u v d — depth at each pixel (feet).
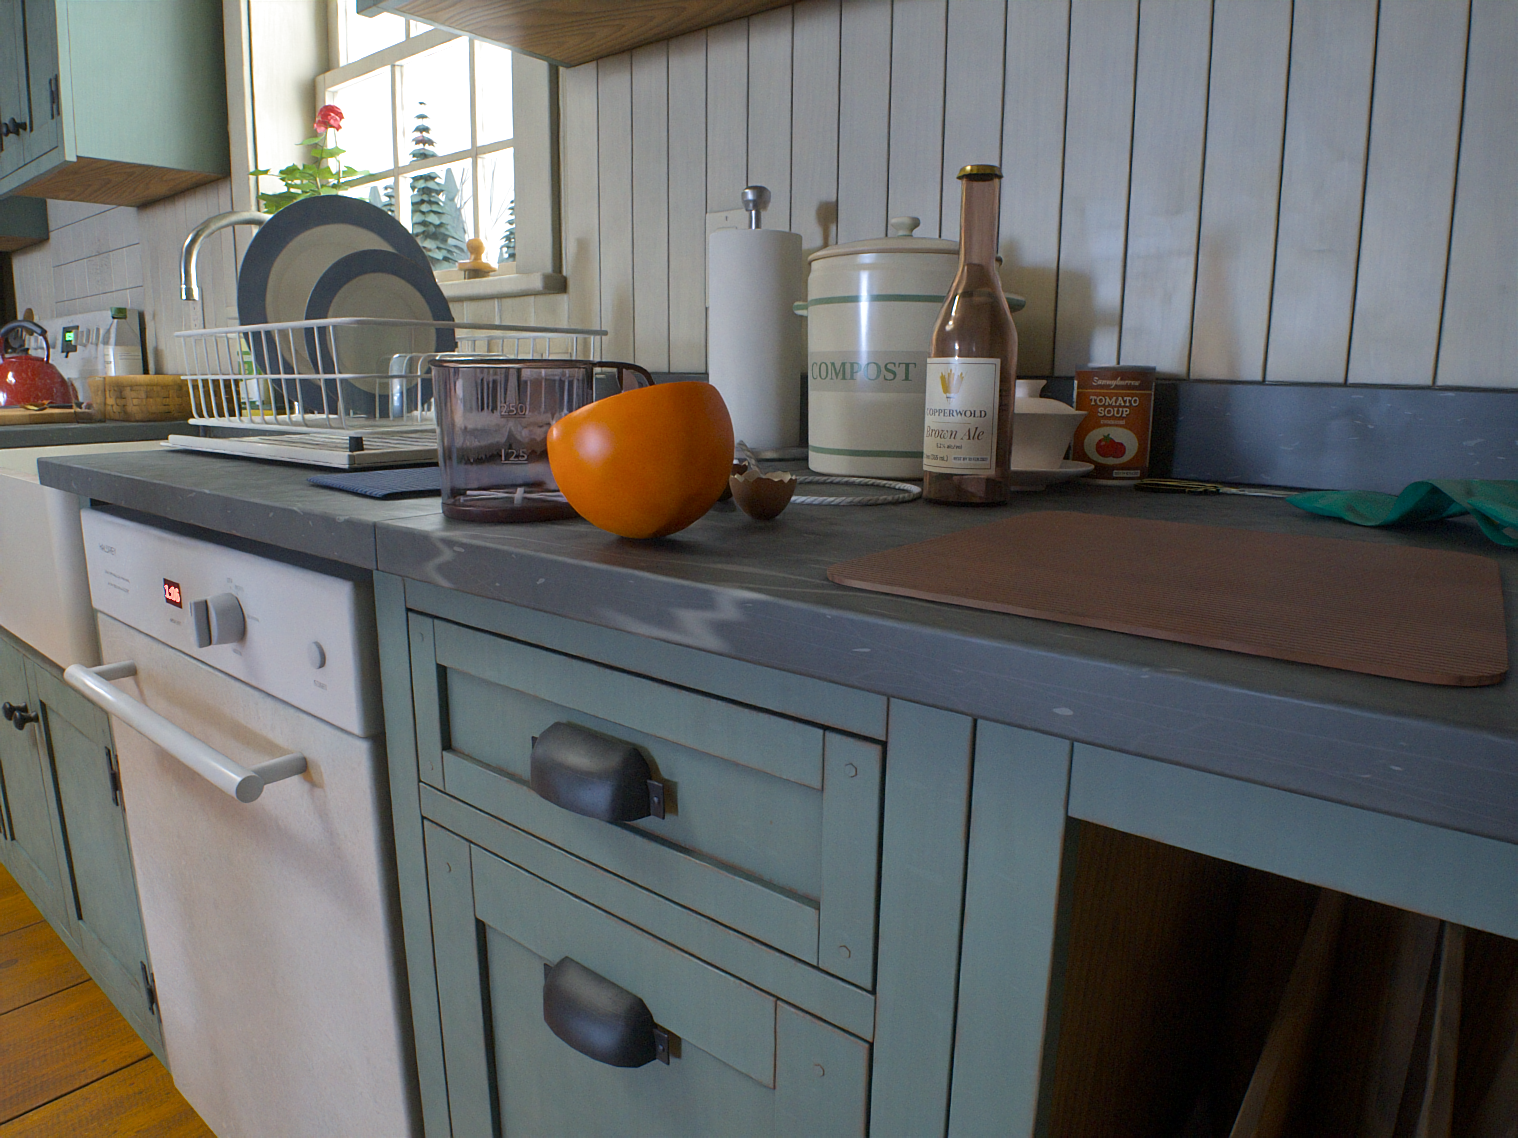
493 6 3.463
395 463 2.801
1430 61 2.299
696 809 1.604
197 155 6.177
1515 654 1.005
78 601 3.464
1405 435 2.435
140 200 7.167
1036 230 3.012
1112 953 1.730
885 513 2.030
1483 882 0.895
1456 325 2.361
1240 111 2.594
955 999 1.311
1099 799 1.135
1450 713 0.820
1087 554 1.515
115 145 5.778
